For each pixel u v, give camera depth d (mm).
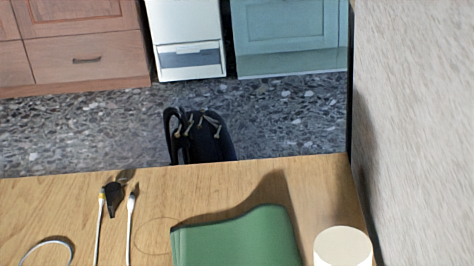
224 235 756
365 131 801
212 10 2581
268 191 824
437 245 499
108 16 2542
